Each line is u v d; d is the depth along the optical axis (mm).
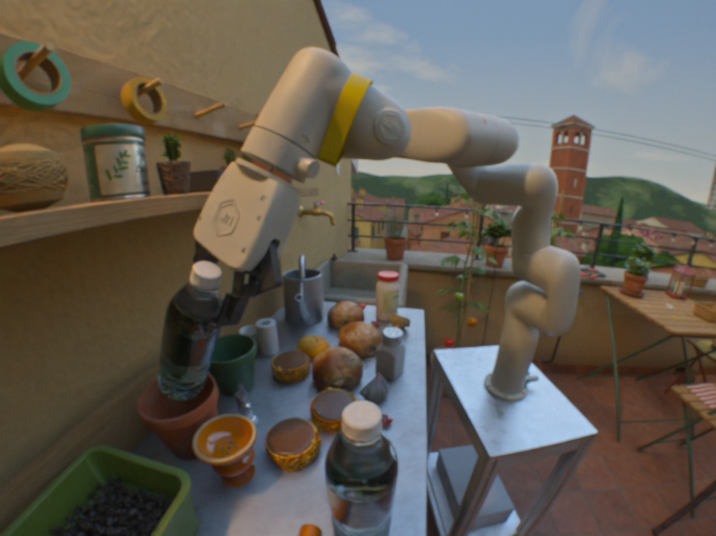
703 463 989
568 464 602
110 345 369
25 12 171
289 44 815
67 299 299
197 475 319
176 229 498
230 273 693
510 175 483
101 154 235
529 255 561
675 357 1668
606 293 1508
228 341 514
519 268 589
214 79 526
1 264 214
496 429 600
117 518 211
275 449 347
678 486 915
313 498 310
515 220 563
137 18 314
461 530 650
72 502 205
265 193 254
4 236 122
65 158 273
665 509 834
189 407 392
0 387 210
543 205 494
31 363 249
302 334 703
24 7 167
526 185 464
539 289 606
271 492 312
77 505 210
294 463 339
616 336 1694
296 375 522
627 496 935
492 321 1796
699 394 918
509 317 661
